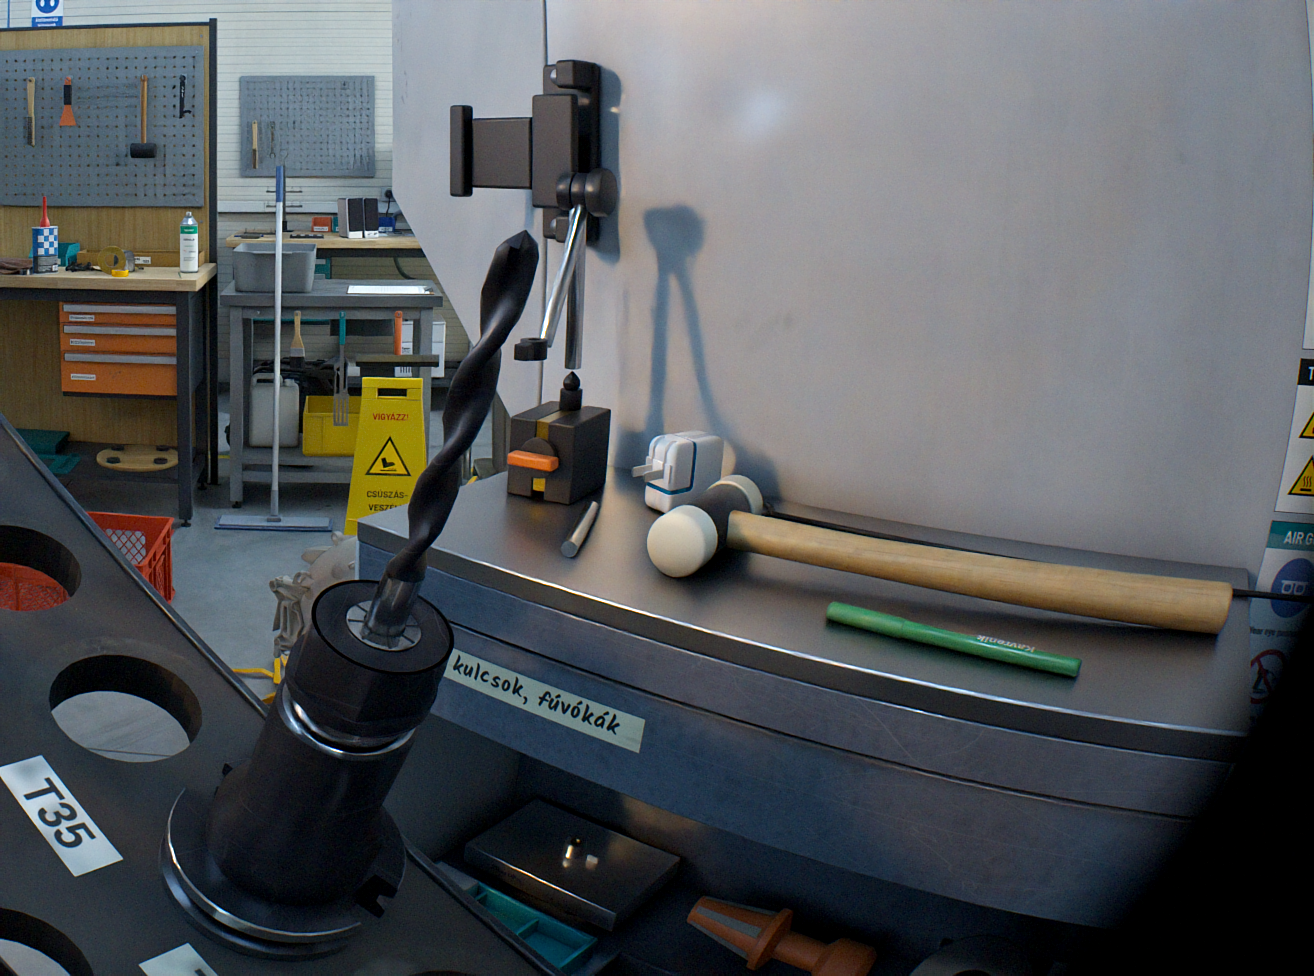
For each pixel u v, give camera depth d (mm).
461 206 988
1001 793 302
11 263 3822
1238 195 359
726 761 426
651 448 626
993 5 492
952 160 522
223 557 3359
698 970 520
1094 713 272
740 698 422
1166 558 382
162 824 247
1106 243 436
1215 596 285
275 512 3666
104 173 4139
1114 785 252
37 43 4163
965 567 407
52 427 4222
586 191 663
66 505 382
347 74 6014
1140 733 249
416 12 1132
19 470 396
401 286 3987
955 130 519
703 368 671
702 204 672
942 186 528
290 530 3610
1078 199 452
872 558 449
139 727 2221
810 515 578
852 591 455
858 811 361
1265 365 338
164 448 3993
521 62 827
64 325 3671
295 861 209
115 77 4119
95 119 4134
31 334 4214
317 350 6095
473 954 215
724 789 425
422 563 202
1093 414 438
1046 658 319
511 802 774
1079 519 438
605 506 640
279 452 3941
